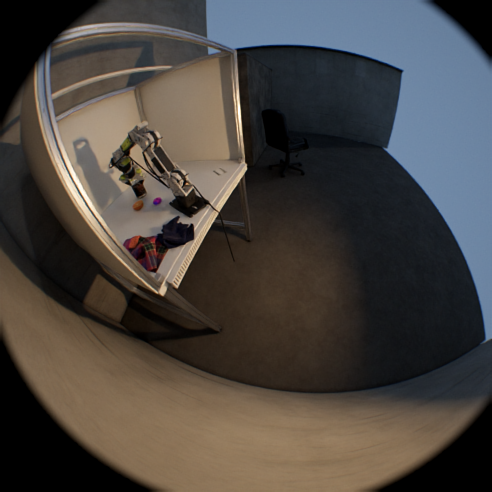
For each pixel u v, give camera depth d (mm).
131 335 865
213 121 924
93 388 91
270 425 257
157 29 139
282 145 2185
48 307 181
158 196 851
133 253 532
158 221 696
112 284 1002
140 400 173
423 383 366
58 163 111
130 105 742
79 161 517
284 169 2609
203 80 707
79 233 321
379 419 191
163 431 102
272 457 97
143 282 389
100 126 579
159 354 788
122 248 312
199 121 933
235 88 720
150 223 689
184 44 957
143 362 470
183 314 976
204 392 442
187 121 938
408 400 245
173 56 948
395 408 227
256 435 189
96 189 711
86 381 91
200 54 1304
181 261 546
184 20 655
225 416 274
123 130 787
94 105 450
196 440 114
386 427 126
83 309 551
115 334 610
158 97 790
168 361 724
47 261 389
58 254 491
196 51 1205
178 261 546
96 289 820
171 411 197
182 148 1112
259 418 303
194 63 604
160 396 251
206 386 534
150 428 91
